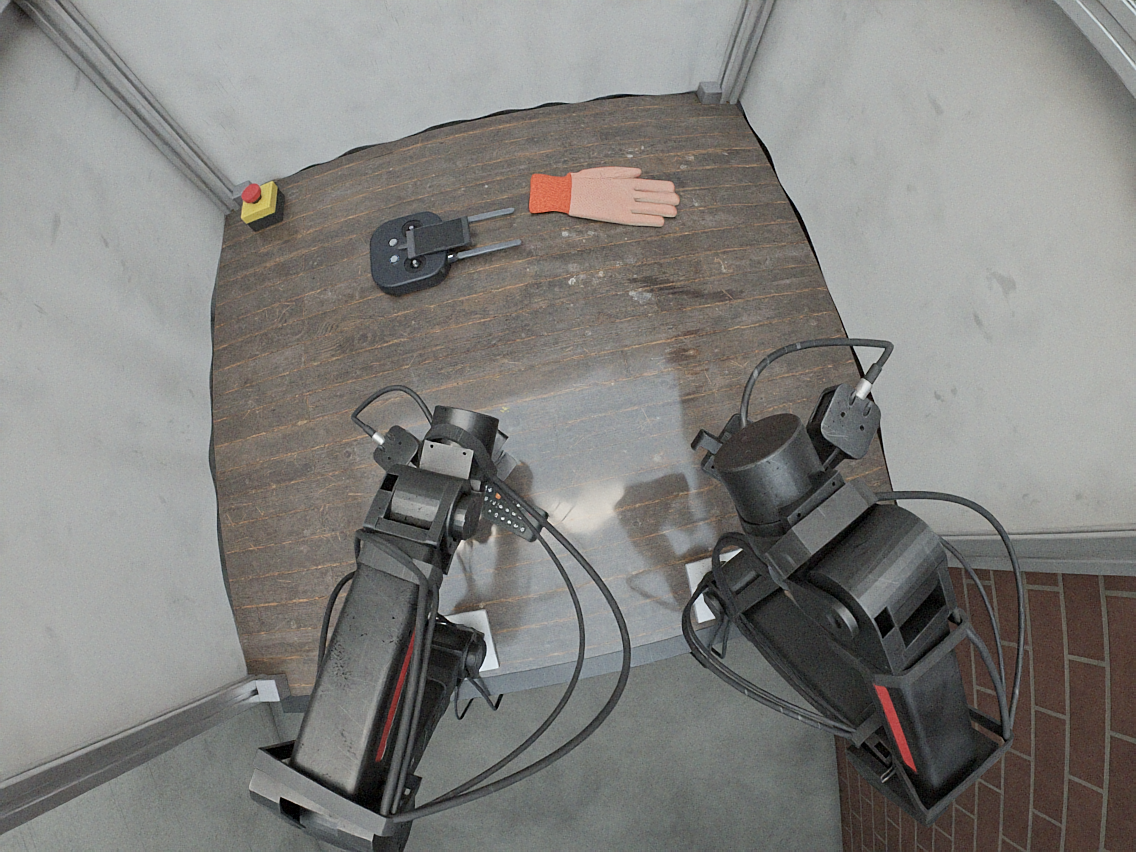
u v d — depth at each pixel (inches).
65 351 14.92
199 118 22.19
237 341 28.14
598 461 26.79
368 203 30.08
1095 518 12.10
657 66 29.26
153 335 22.00
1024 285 14.06
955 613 8.48
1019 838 18.03
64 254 14.76
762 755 48.19
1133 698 12.34
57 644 11.74
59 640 11.91
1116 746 12.75
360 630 10.91
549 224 29.62
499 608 25.24
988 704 23.44
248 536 25.71
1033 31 8.92
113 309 18.56
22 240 12.10
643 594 25.44
